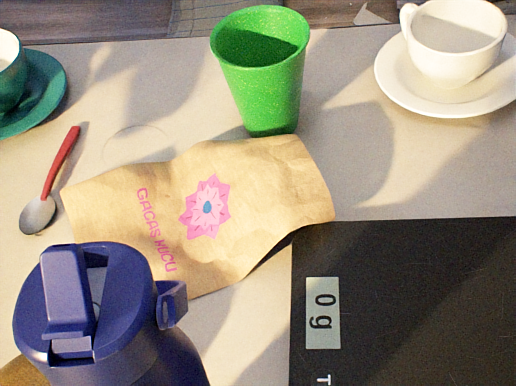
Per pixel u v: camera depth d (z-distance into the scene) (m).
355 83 0.733
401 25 0.734
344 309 0.547
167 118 0.730
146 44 0.811
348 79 0.738
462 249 0.571
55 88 0.756
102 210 0.650
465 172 0.643
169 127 0.722
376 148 0.673
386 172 0.653
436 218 0.593
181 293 0.340
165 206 0.654
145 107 0.744
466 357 0.513
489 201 0.620
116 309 0.300
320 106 0.717
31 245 0.644
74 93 0.770
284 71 0.615
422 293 0.549
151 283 0.309
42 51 0.821
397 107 0.705
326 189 0.595
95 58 0.804
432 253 0.571
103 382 0.305
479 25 0.709
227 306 0.581
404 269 0.564
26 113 0.750
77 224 0.650
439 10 0.711
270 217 0.585
